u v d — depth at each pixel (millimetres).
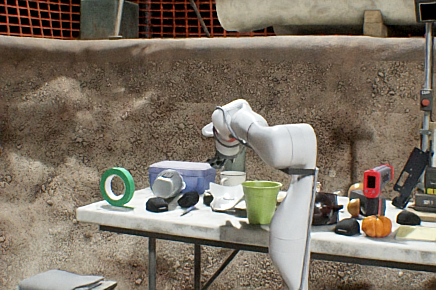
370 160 2779
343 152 2829
